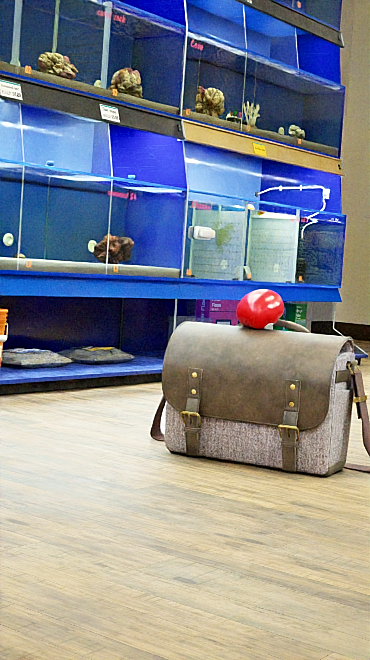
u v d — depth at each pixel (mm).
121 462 2055
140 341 4022
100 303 3813
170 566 1376
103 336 3843
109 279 3442
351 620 1209
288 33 4814
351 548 1528
